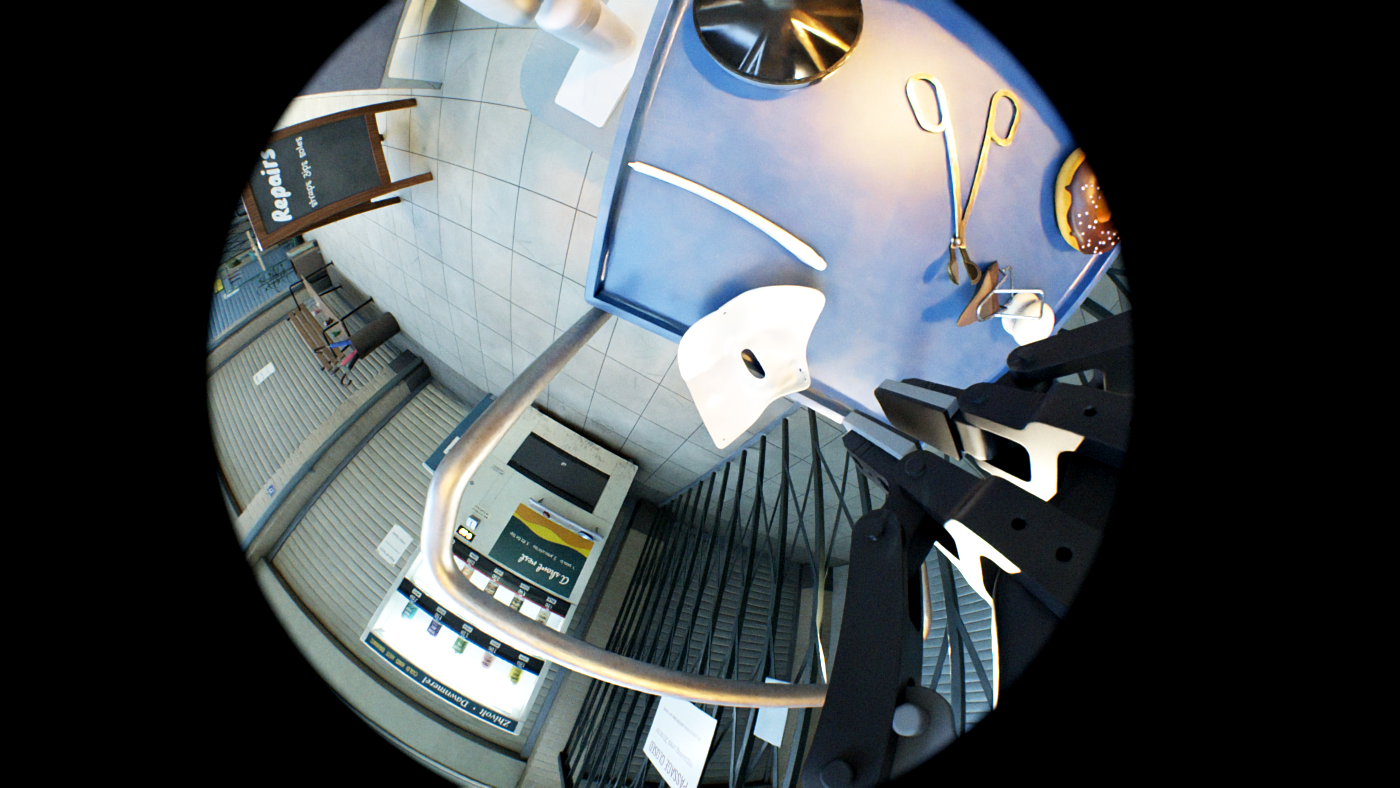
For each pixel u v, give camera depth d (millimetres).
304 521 884
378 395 1684
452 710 701
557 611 1034
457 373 2003
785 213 196
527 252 1044
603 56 306
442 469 136
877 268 195
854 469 1304
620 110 415
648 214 230
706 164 188
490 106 643
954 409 53
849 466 1300
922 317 203
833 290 222
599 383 1448
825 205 180
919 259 174
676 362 1198
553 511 1263
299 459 1008
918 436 74
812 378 289
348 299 2131
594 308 302
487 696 630
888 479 58
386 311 1858
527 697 688
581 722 923
